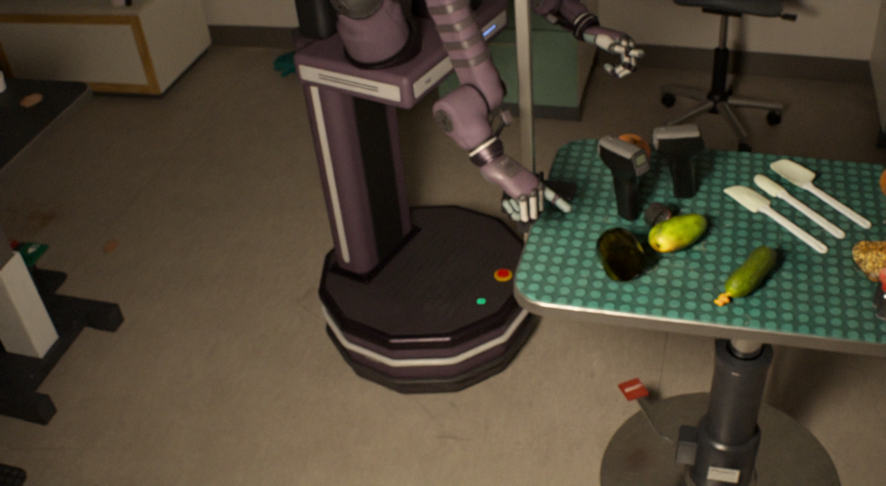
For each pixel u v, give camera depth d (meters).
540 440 2.415
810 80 3.750
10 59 4.161
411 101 1.972
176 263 3.142
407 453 2.419
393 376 2.504
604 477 2.286
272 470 2.409
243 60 4.321
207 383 2.680
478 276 2.563
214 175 3.556
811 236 1.731
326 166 2.388
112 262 3.177
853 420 2.360
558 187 1.910
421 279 2.573
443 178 3.402
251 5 4.289
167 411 2.604
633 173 1.722
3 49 4.130
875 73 3.472
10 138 2.227
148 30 3.889
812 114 3.543
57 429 2.579
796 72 3.750
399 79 1.944
